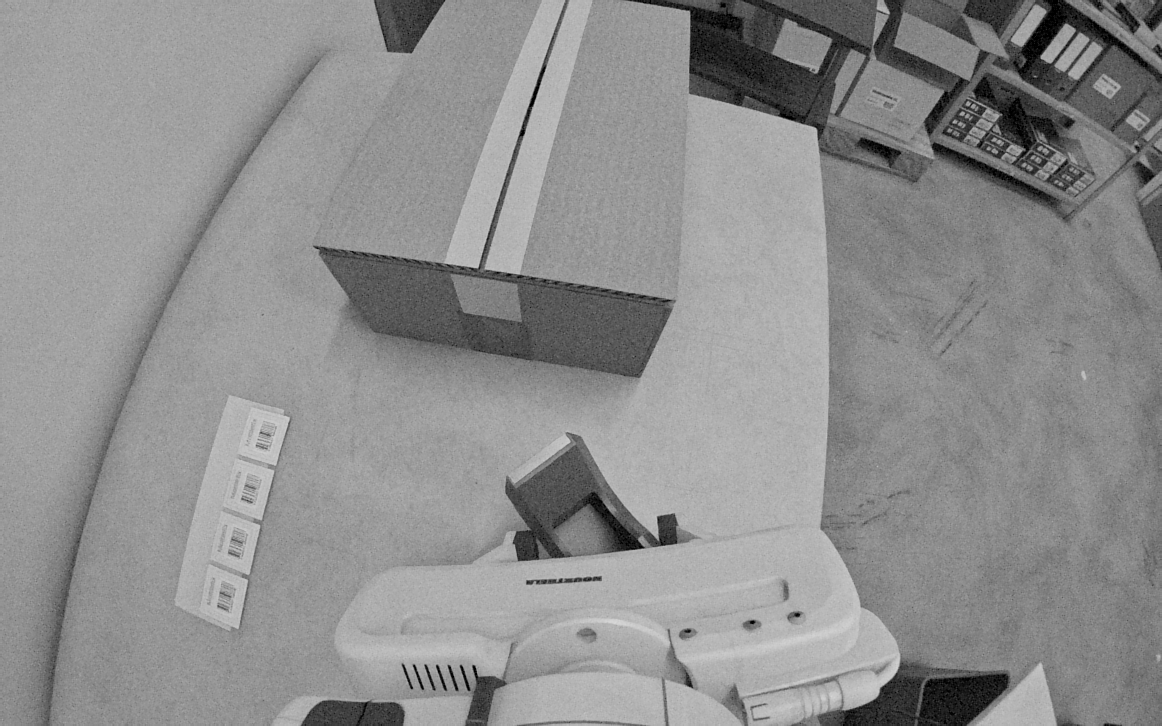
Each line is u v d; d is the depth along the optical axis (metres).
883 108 1.523
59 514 0.291
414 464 0.360
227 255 0.425
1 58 0.174
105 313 0.335
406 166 0.309
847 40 0.789
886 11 1.214
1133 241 1.764
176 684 0.272
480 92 0.339
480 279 0.290
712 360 0.403
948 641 1.062
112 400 0.355
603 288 0.279
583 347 0.357
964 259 1.583
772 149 0.502
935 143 1.834
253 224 0.440
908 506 1.223
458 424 0.374
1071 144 1.579
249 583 0.314
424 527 0.342
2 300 0.226
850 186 1.675
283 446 0.358
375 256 0.284
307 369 0.384
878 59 1.363
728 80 1.067
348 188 0.301
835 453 1.282
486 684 0.103
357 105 0.507
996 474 1.259
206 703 0.270
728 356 0.405
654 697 0.098
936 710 0.913
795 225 0.462
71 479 0.307
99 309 0.327
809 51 1.432
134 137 0.323
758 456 0.372
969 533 1.187
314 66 0.554
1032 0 1.031
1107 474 1.253
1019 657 1.021
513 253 0.284
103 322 0.334
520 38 0.368
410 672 0.140
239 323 0.398
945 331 1.453
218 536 0.323
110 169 0.307
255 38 0.433
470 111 0.330
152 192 0.363
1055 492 1.231
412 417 0.374
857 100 1.538
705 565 0.184
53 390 0.285
